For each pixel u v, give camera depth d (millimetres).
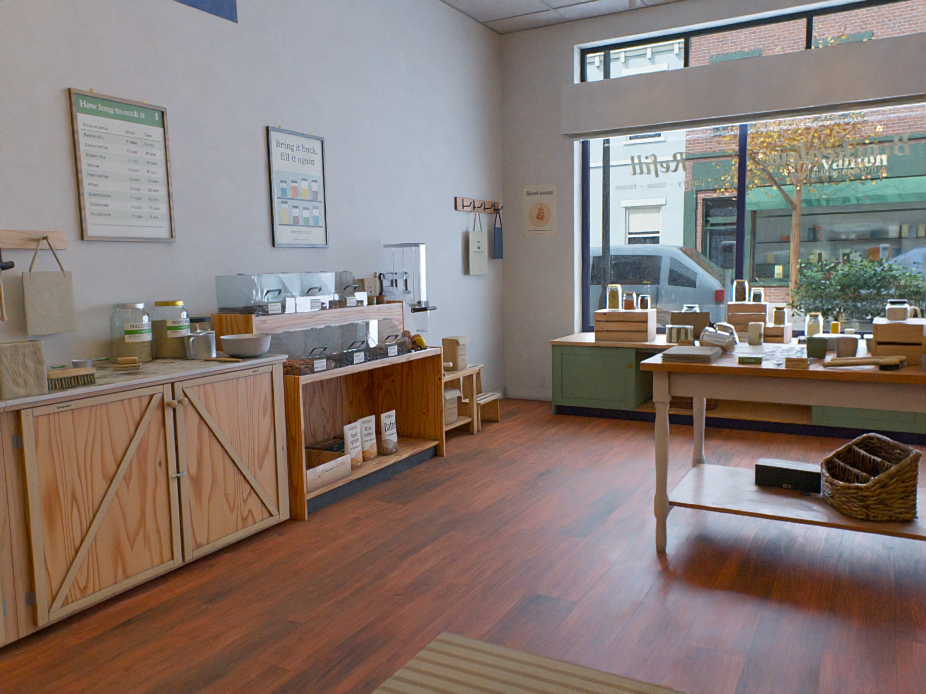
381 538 3325
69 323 3046
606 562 3015
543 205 6316
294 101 4203
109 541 2696
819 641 2384
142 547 2816
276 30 4065
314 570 2996
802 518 2898
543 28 6150
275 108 4077
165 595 2807
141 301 3393
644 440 5017
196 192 3636
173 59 3499
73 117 3072
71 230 3096
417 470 4399
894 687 2134
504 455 4698
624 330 5941
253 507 3301
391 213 5056
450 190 5723
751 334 3500
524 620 2545
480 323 6232
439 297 5642
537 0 5525
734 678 2182
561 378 5819
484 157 6180
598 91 5877
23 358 2422
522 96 6299
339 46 4524
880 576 2855
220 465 3127
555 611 2605
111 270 3258
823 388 2768
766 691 2117
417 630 2491
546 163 6264
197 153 3634
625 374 5575
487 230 6277
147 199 3391
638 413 5613
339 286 4237
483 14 5826
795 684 2150
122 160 3276
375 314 4465
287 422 3560
